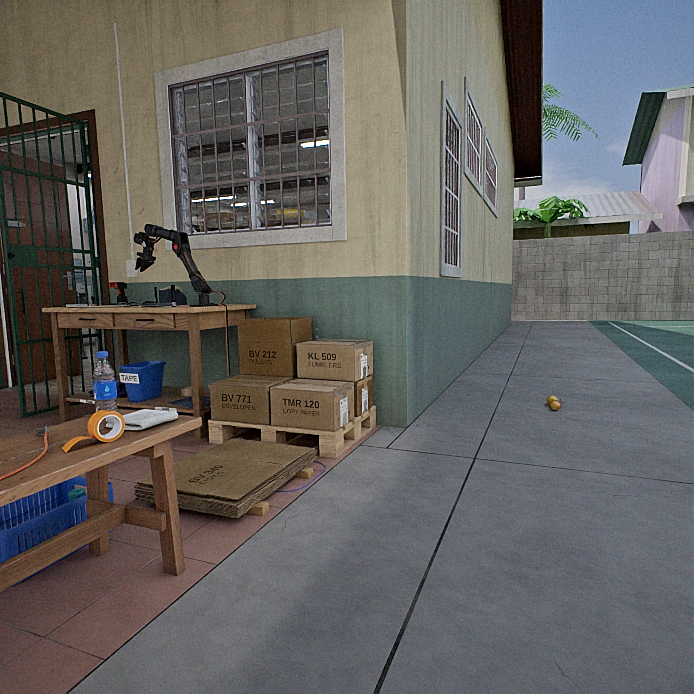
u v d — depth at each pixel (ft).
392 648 3.651
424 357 10.628
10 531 4.456
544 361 17.526
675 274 35.968
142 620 4.011
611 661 3.499
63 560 4.940
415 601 4.191
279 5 9.409
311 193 35.657
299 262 9.897
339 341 8.986
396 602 4.176
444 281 12.424
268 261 10.170
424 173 10.113
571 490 6.409
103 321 9.470
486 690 3.260
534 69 25.856
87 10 11.194
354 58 8.973
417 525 5.521
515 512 5.805
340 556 4.907
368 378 9.141
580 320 38.276
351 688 3.291
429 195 10.592
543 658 3.531
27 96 12.235
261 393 8.203
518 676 3.372
